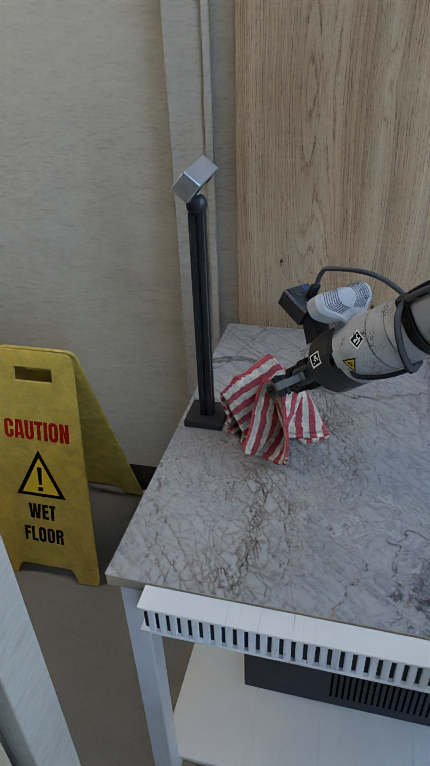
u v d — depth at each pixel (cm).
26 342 160.3
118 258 139.5
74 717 123.5
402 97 94.6
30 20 114.9
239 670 107.6
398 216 105.1
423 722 97.8
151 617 62.6
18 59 119.5
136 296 144.1
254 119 100.8
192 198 68.0
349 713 100.4
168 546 68.6
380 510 72.3
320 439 84.0
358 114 97.2
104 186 130.3
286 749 95.9
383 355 58.1
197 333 80.7
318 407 91.2
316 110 98.1
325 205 106.5
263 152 103.5
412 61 91.6
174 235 132.9
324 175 103.6
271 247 112.9
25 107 124.6
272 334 111.9
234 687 104.9
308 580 63.9
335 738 97.1
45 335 157.4
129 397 162.7
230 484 77.1
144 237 134.9
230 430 85.7
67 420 137.5
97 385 163.0
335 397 93.3
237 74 97.4
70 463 141.1
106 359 157.2
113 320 149.6
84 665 133.3
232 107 105.0
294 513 72.4
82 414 151.9
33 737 47.0
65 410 136.8
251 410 80.8
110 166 127.4
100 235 137.2
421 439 83.7
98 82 118.4
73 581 153.1
